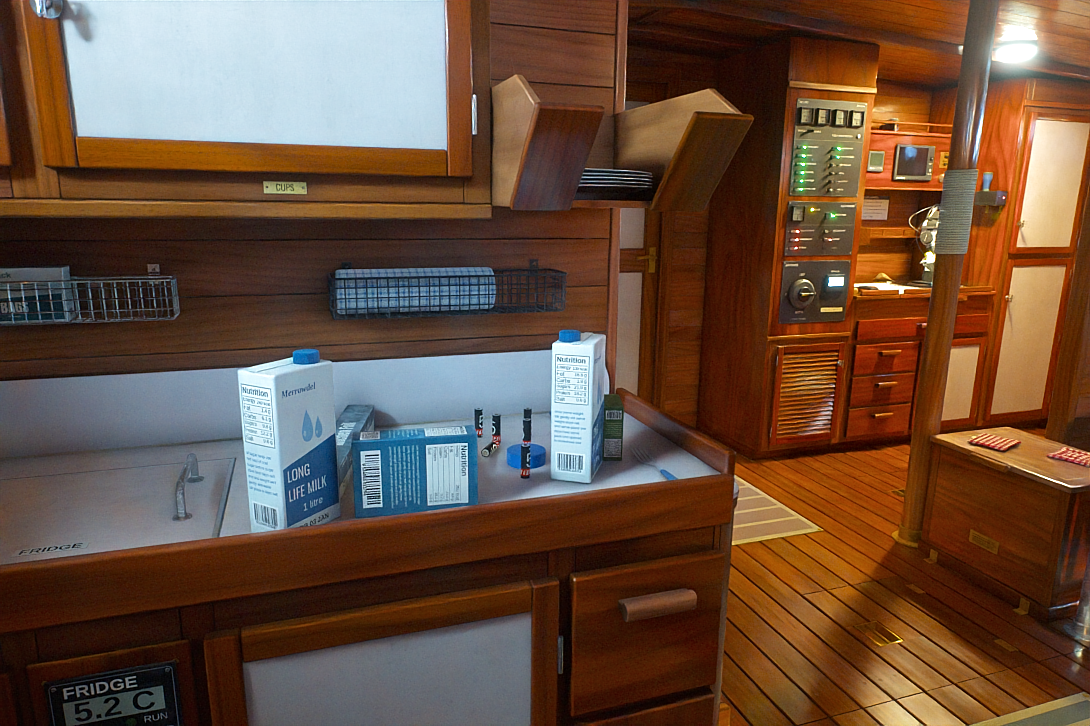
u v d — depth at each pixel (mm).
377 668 857
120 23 845
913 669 2101
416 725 891
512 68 1224
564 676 967
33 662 737
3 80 826
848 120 3494
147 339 1130
